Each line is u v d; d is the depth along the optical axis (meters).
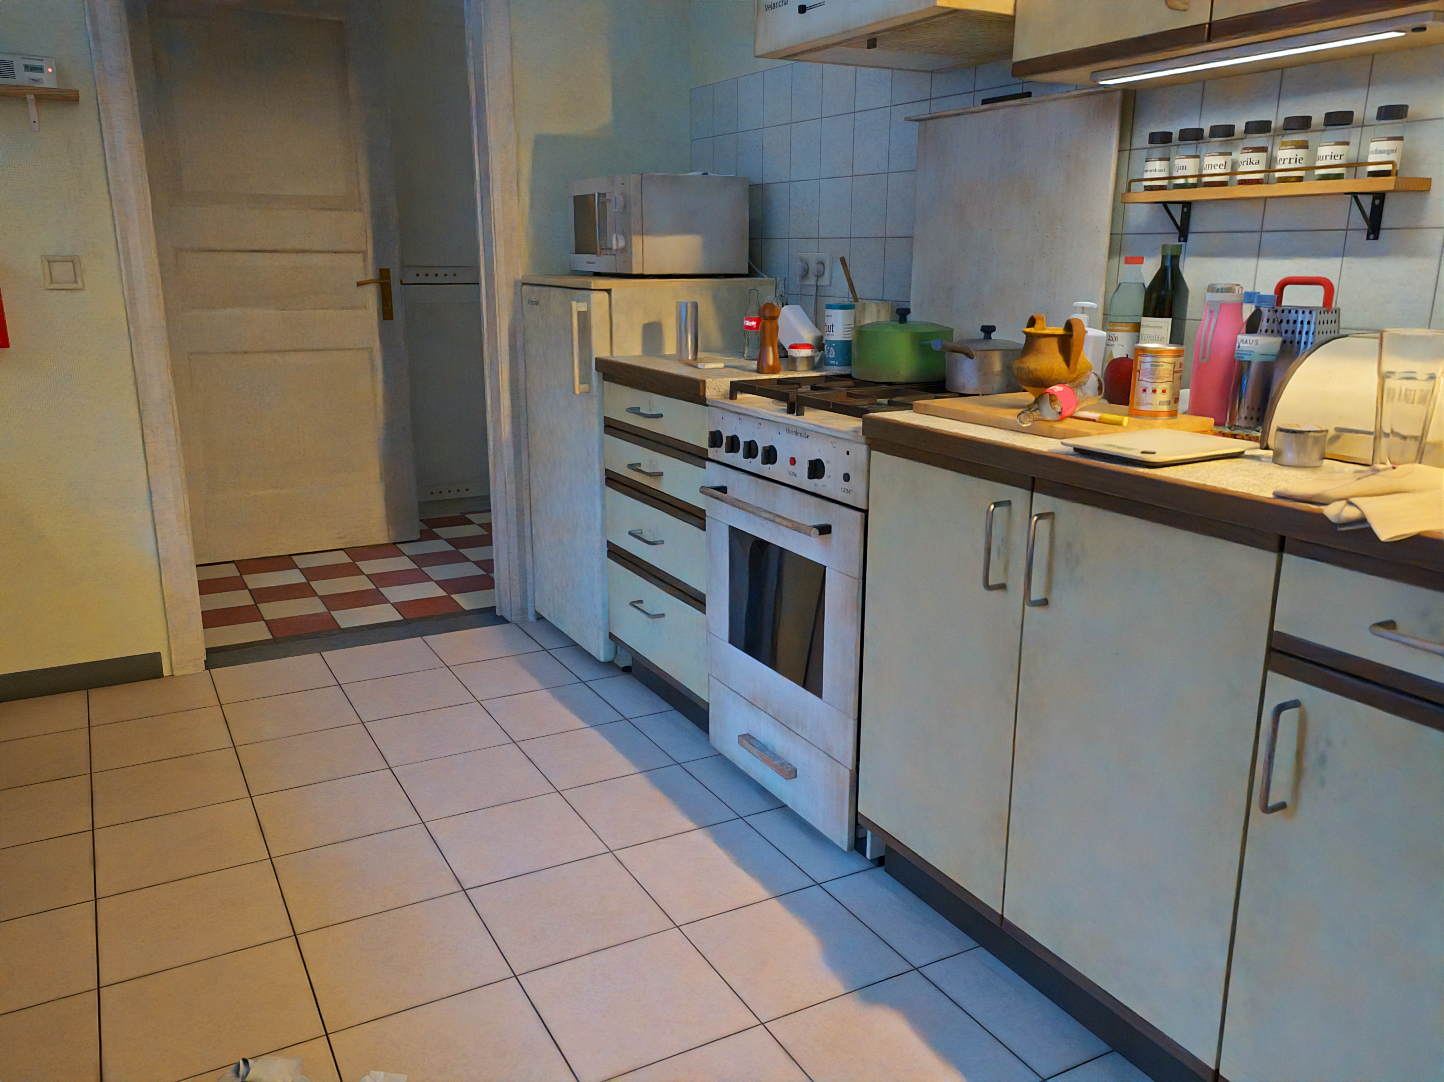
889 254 2.832
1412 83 1.713
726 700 2.594
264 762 2.722
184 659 3.267
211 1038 1.784
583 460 3.154
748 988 1.898
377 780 2.630
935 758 1.949
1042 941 1.768
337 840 2.366
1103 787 1.617
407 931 2.053
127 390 3.062
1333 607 1.281
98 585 3.134
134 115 2.934
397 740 2.842
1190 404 1.868
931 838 1.986
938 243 2.587
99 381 3.027
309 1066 1.722
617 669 3.321
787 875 2.236
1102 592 1.574
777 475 2.285
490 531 4.928
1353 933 1.310
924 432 1.837
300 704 3.065
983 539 1.775
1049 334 1.815
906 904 2.141
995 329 2.277
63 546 3.074
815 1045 1.765
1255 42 1.639
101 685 3.180
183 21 3.966
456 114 4.848
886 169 2.804
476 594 4.033
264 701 3.085
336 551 4.595
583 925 2.071
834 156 2.986
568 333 3.138
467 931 2.053
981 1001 1.870
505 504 3.630
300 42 4.146
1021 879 1.793
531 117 3.401
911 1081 1.692
